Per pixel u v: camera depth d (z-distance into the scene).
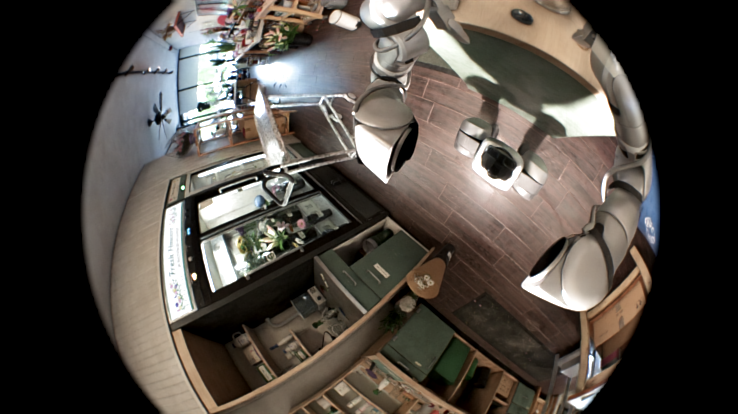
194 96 3.044
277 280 0.976
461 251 1.318
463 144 0.448
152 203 0.834
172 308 0.467
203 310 0.591
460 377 1.100
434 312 1.711
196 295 0.624
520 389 0.791
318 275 1.215
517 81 0.282
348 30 1.144
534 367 0.838
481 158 0.361
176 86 2.122
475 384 1.182
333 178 1.929
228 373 0.577
